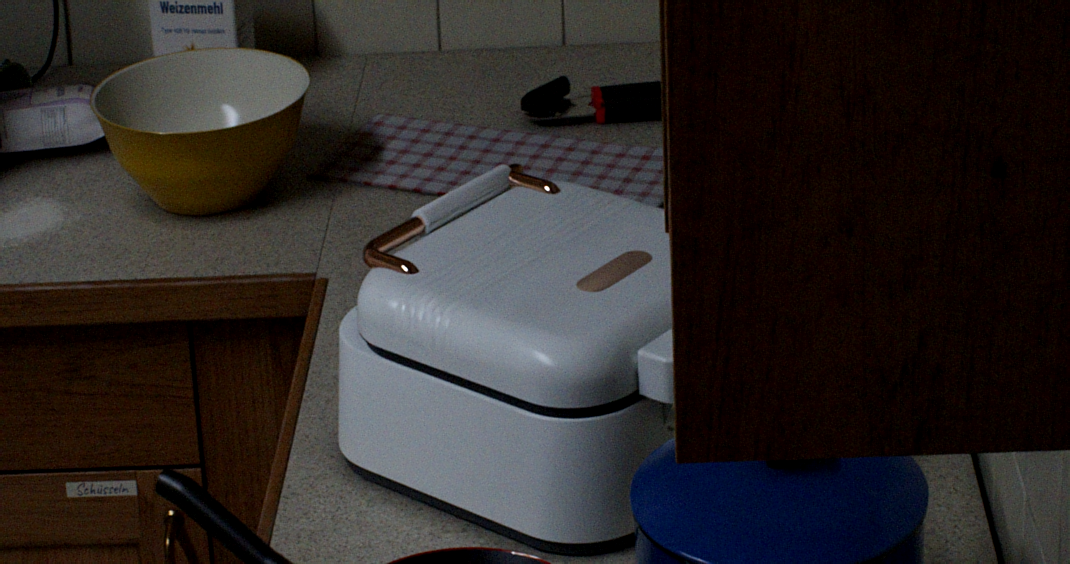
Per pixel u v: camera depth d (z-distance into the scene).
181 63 2.817
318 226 2.667
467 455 2.096
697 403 1.058
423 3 3.099
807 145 1.017
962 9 0.996
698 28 1.001
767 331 1.046
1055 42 1.000
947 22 0.998
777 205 1.027
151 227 2.687
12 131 2.835
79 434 2.659
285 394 2.639
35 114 2.836
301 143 2.871
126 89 2.779
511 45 3.115
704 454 1.066
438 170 2.775
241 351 2.624
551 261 2.155
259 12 3.108
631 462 2.051
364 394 2.160
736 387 1.055
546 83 2.893
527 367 2.030
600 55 3.068
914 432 1.060
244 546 1.939
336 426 2.281
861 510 1.780
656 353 2.024
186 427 2.653
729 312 1.043
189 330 2.622
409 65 3.071
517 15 3.101
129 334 2.618
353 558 2.081
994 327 1.043
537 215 2.240
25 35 3.126
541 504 2.056
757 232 1.031
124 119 2.771
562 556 2.067
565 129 2.868
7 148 2.841
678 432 1.063
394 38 3.116
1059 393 1.052
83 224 2.703
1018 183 1.021
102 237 2.670
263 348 2.622
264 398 2.642
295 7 3.105
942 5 0.996
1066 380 1.050
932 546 2.052
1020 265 1.033
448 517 2.131
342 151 2.833
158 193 2.685
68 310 2.577
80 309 2.577
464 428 2.091
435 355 2.093
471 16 3.103
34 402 2.648
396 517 2.135
